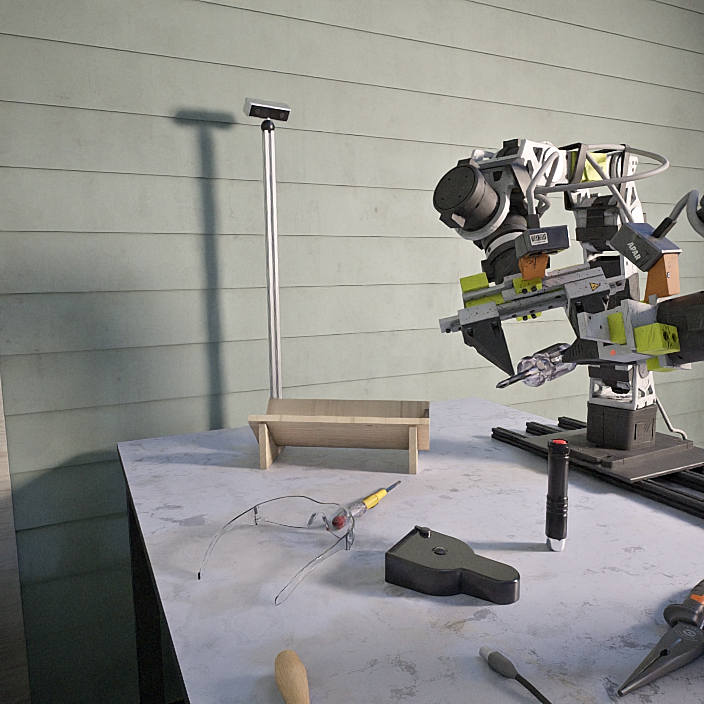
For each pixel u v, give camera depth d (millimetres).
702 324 450
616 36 1653
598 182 650
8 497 1118
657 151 1774
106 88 1114
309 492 865
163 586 611
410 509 799
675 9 1741
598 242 870
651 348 449
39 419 1132
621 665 480
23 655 1162
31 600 1162
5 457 1108
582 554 667
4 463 1109
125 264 1165
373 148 1369
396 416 1044
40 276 1102
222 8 1189
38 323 1111
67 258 1119
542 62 1548
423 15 1384
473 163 653
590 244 878
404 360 1471
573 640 513
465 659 490
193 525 757
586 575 621
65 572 1181
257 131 1249
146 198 1168
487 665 482
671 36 1743
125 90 1128
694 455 930
